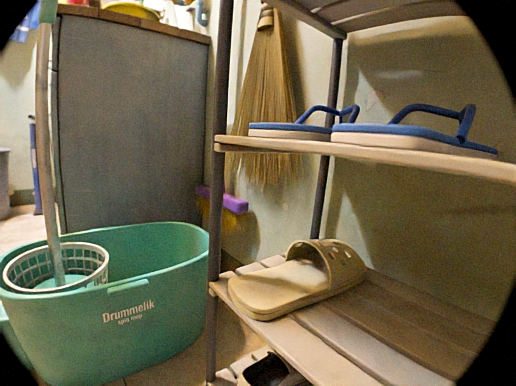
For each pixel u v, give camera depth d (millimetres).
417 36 345
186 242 713
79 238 588
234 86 734
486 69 276
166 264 729
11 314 343
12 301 325
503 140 274
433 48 330
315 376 217
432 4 276
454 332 267
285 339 263
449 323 285
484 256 302
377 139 158
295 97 556
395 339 264
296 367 233
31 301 334
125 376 466
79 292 370
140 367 484
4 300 325
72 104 622
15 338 390
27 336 356
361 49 422
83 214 699
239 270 401
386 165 411
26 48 1249
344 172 476
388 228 417
